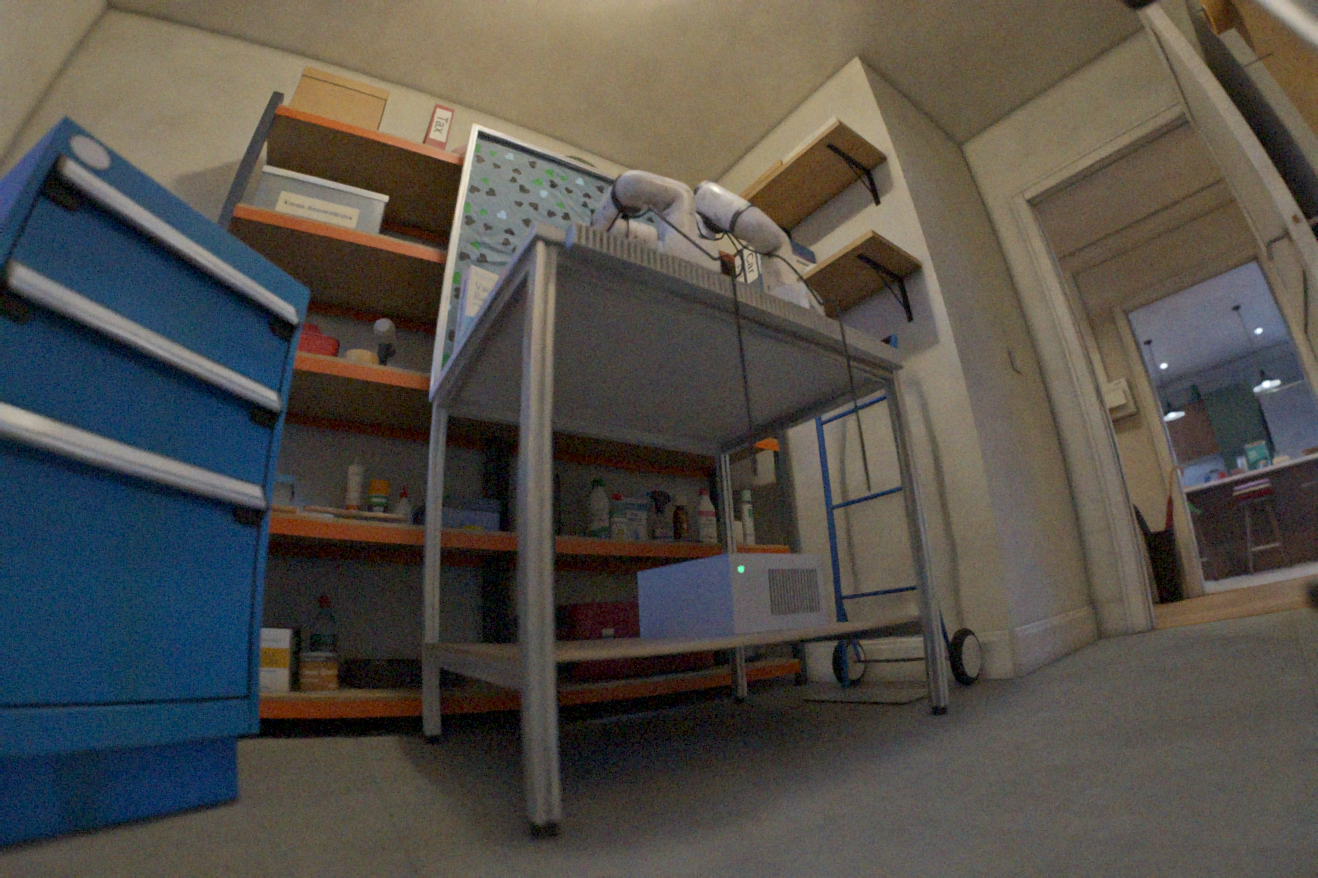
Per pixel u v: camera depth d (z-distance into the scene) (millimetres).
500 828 610
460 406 1382
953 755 778
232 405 691
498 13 1901
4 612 356
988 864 406
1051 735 771
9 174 448
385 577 1659
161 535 551
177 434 590
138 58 1468
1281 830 296
